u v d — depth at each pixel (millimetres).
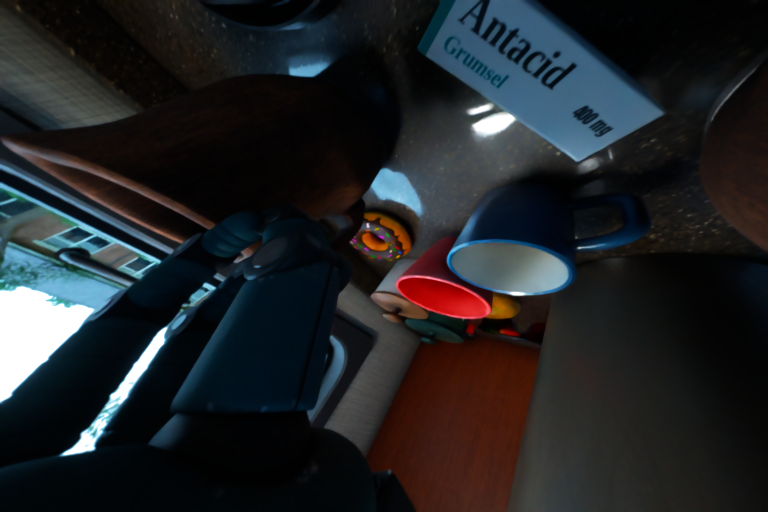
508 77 92
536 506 132
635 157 149
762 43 99
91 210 208
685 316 148
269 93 125
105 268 240
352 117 153
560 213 160
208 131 107
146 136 97
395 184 250
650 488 101
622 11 105
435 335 431
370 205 298
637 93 82
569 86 87
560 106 93
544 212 156
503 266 210
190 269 84
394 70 159
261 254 65
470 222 182
